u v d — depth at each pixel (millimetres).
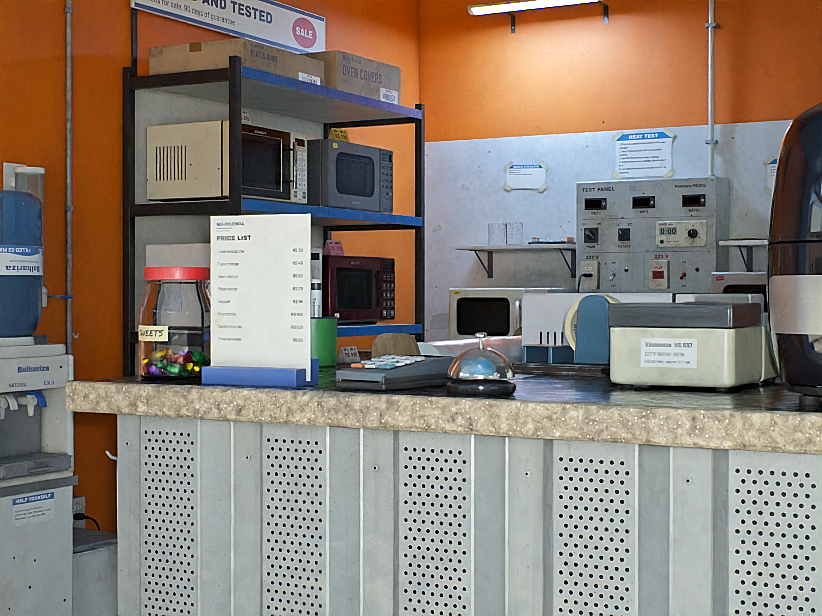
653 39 5674
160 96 4593
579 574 1503
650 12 5679
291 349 1691
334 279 4874
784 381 1413
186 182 4399
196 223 4768
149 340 1790
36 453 3738
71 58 4233
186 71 4391
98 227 4345
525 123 5964
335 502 1626
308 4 5410
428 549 1597
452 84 6139
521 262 5961
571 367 1890
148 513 1757
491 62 6043
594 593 1455
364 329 4892
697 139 5568
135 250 4484
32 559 3600
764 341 1700
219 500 1728
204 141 4364
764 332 1700
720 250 5398
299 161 4668
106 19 4373
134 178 4445
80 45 4268
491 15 6041
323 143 4850
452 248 6128
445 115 6158
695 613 1438
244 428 1725
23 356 3571
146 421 1757
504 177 5998
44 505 3636
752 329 1648
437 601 1549
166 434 1789
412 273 6176
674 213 5423
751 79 5473
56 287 4180
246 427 1724
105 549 3914
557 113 5889
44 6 4129
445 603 1586
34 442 3744
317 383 1706
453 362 1560
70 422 3720
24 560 3576
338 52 4831
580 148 5821
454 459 1579
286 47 5236
